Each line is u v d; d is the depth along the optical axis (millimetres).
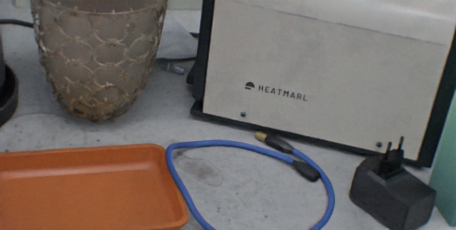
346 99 863
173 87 976
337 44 832
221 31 854
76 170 817
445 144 816
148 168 834
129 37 802
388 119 864
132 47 813
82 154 814
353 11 813
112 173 822
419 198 784
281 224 792
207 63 881
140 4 782
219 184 832
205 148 881
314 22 825
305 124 890
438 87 834
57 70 833
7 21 1054
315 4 818
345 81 852
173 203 781
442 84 829
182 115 928
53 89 943
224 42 860
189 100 956
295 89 870
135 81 857
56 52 815
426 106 846
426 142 868
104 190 799
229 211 799
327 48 836
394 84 841
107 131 886
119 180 814
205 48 869
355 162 891
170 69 1001
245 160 871
